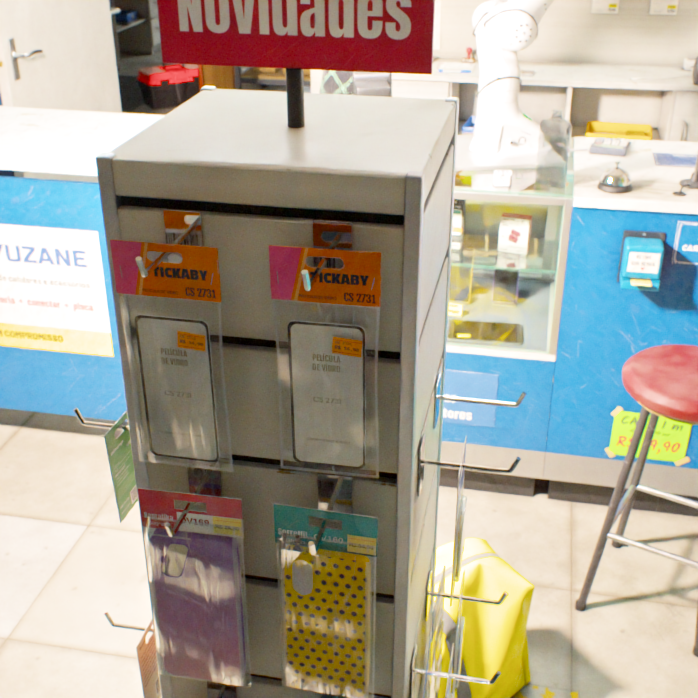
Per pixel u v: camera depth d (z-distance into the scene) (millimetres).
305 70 7112
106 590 2531
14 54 3640
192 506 921
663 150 2764
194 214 779
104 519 2797
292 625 901
